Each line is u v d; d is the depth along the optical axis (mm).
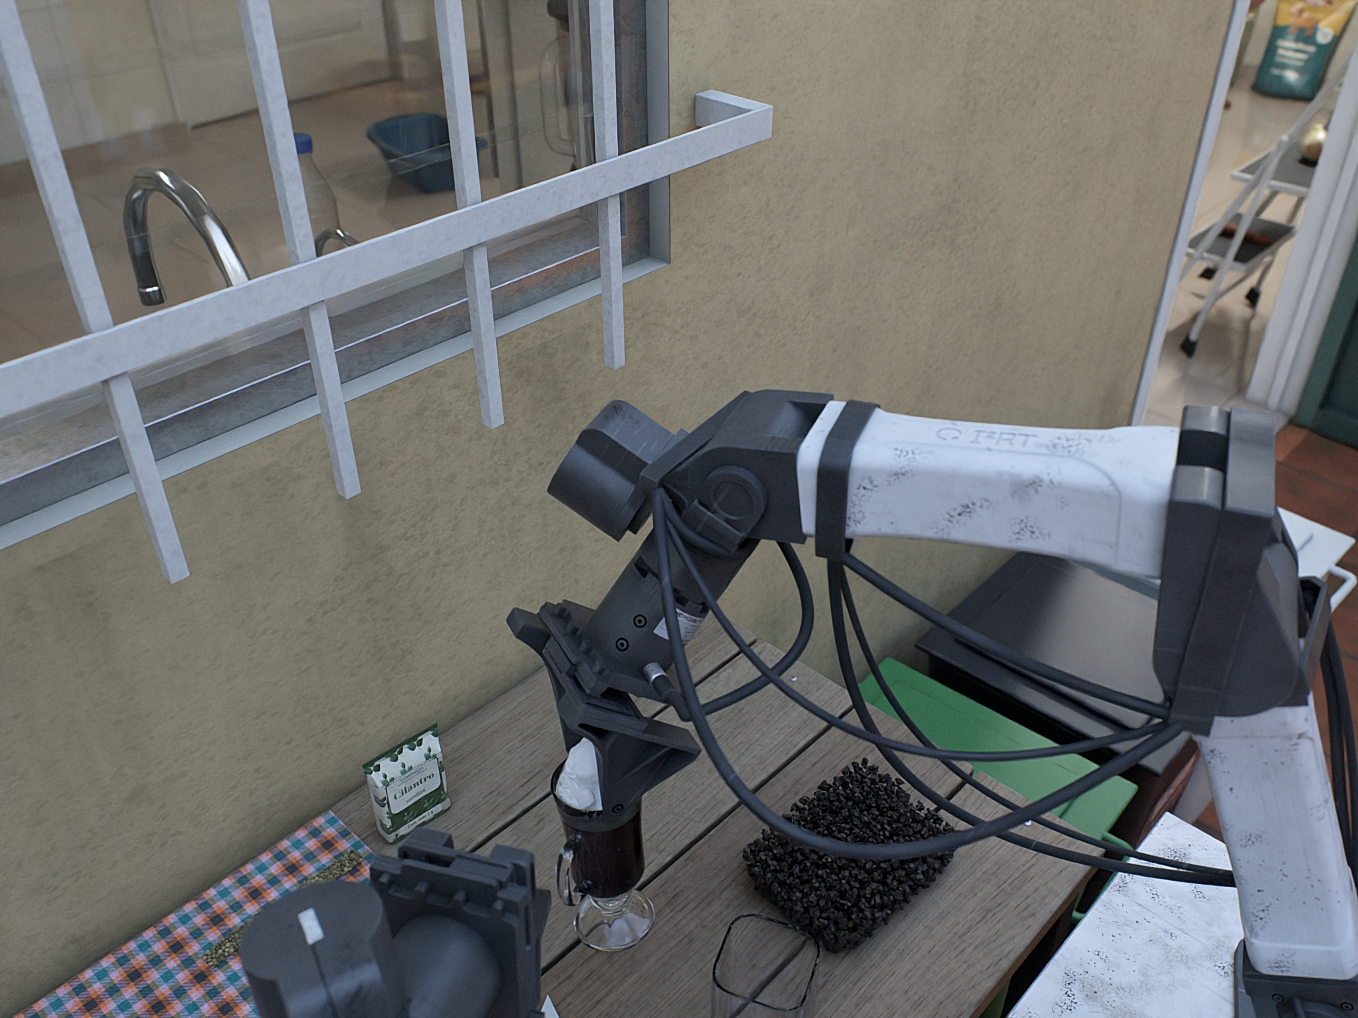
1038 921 902
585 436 678
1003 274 1530
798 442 616
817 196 1166
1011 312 1592
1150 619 1614
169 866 902
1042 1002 808
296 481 845
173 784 873
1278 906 652
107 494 755
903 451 600
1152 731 585
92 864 848
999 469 579
